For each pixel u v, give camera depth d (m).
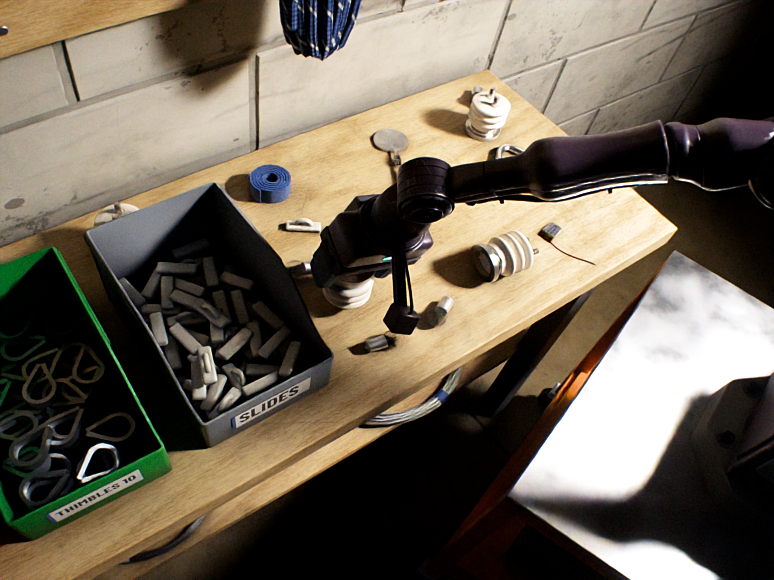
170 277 0.745
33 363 0.679
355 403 0.734
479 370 1.260
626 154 0.534
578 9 1.168
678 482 0.833
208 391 0.688
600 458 0.840
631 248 0.919
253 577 1.275
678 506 0.815
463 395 1.562
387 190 0.631
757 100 2.294
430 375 0.767
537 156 0.552
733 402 0.859
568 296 0.868
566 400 1.337
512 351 1.294
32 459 0.649
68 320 0.713
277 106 0.923
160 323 0.709
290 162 0.929
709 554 0.783
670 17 1.400
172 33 0.728
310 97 0.948
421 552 1.344
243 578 1.272
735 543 0.794
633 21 1.319
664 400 0.901
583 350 1.676
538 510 0.791
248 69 0.842
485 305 0.831
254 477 0.675
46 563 0.598
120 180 0.856
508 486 1.219
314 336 0.704
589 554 0.773
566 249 0.902
